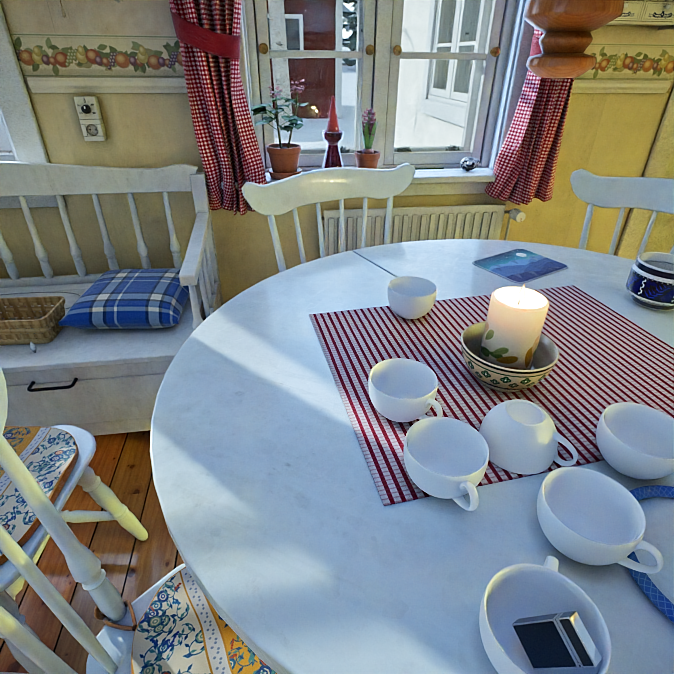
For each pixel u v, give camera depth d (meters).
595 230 2.170
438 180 1.823
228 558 0.500
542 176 1.930
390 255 1.272
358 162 1.788
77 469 0.995
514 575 0.433
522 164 1.805
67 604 0.587
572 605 0.419
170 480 0.591
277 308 0.997
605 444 0.589
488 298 1.044
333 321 0.946
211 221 1.743
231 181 1.668
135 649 0.677
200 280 1.473
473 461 0.585
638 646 0.429
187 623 0.709
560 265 1.215
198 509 0.553
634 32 1.742
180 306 1.471
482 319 0.961
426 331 0.917
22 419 1.410
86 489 1.135
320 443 0.650
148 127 1.655
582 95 1.834
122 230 1.829
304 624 0.443
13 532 0.841
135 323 1.414
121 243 1.855
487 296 1.053
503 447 0.597
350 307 1.005
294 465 0.615
